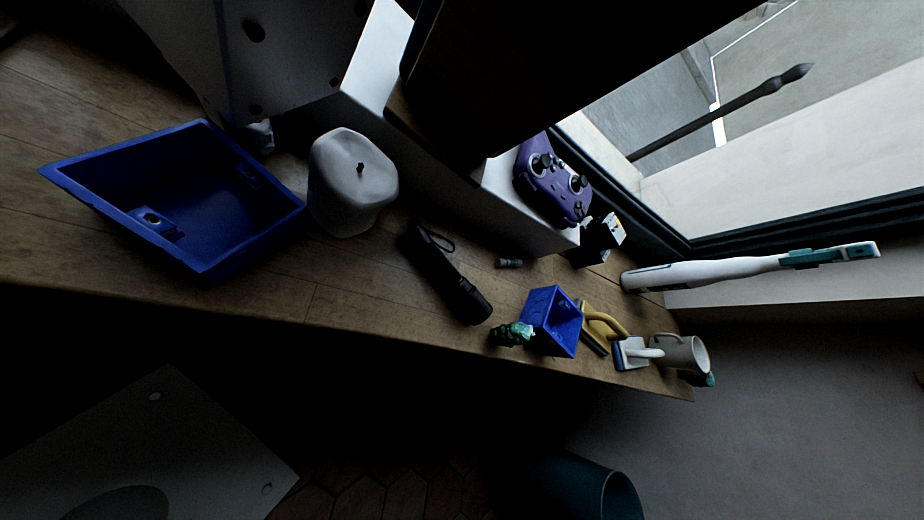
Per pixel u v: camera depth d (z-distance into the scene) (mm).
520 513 1083
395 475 857
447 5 161
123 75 207
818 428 633
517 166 317
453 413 1017
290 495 712
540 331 360
